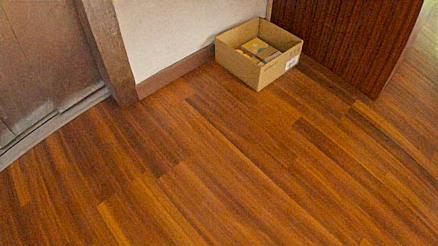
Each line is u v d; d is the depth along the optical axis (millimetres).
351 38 854
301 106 902
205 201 693
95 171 743
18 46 635
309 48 1049
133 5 673
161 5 741
